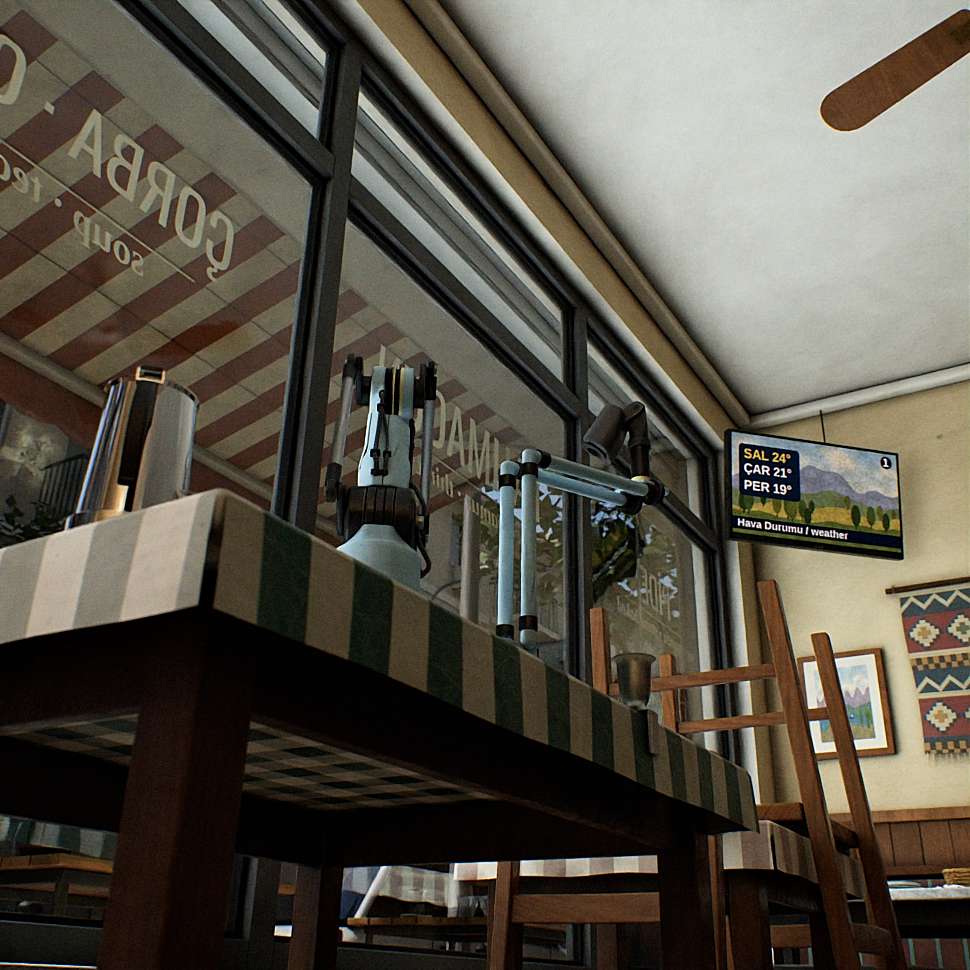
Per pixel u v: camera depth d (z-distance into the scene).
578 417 3.333
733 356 4.255
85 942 1.440
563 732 0.915
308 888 1.509
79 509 0.831
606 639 2.154
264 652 0.704
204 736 0.622
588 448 1.594
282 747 1.143
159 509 0.637
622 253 3.625
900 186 3.348
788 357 4.251
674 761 1.117
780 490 3.999
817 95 3.021
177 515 0.623
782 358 4.259
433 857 1.441
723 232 3.570
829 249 3.636
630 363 3.837
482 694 0.808
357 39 2.604
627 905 1.703
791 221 3.511
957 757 3.769
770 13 2.775
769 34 2.835
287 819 1.491
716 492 4.428
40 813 1.161
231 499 0.617
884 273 3.747
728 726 2.325
